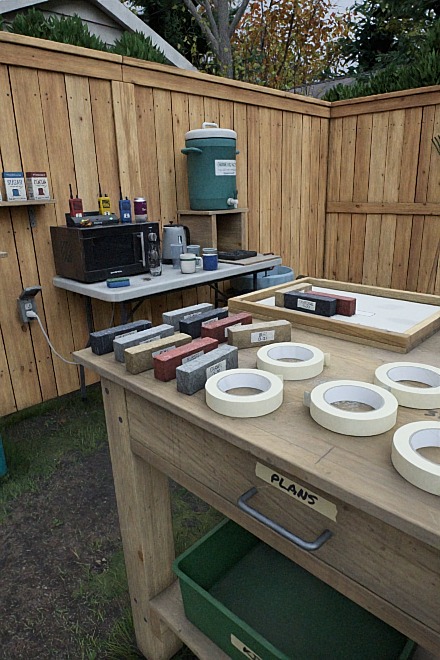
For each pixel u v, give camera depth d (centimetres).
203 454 67.5
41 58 200.7
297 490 54.6
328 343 86.1
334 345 84.9
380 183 362.9
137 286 194.1
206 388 62.6
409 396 59.8
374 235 377.9
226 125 295.4
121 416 84.2
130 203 229.7
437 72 384.3
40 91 205.2
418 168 338.4
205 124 249.4
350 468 47.8
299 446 52.2
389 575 47.5
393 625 48.8
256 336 84.4
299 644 86.9
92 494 170.3
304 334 91.7
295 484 54.6
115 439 88.7
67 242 204.2
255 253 260.4
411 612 46.6
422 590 44.9
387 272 377.6
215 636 86.2
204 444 66.6
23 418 228.7
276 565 106.1
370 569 49.3
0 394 220.7
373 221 375.4
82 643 111.9
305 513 54.6
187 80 262.8
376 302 110.3
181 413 62.8
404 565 45.8
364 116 358.3
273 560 107.6
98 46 326.6
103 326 257.3
